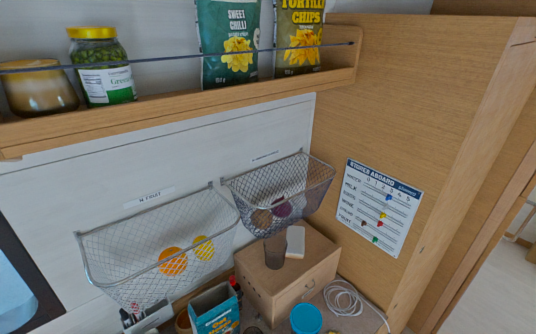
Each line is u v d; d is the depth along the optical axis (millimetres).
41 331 649
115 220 648
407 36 636
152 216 709
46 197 534
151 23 521
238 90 536
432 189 705
